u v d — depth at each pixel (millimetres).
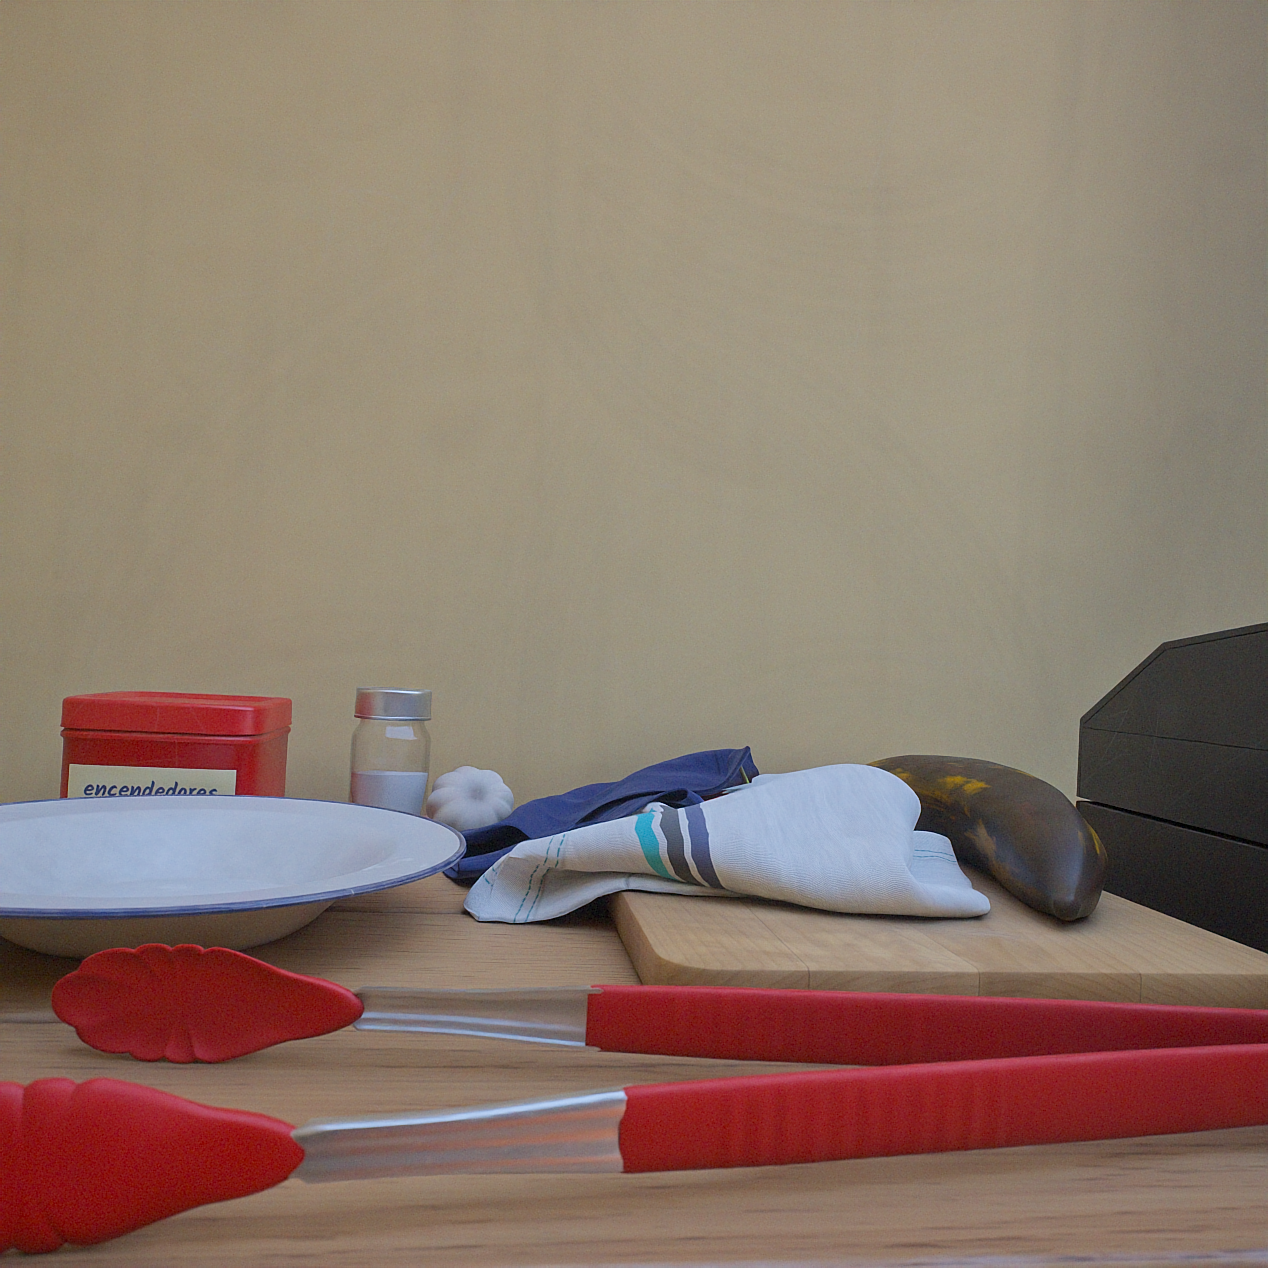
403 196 664
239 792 507
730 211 693
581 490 677
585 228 680
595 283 680
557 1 679
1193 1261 191
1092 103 729
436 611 664
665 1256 182
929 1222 198
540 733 672
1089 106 728
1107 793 541
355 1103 236
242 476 649
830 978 303
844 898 364
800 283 699
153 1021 255
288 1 656
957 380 713
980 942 342
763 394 694
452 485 666
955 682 710
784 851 378
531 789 671
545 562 674
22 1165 170
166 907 280
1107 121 730
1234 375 741
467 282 669
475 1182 204
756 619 692
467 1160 188
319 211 657
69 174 638
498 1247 182
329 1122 184
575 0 681
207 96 649
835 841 387
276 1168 180
